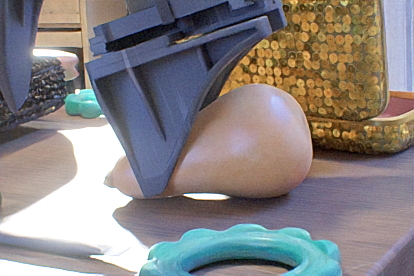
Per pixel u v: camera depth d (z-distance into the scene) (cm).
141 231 46.4
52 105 72.7
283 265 40.6
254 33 46.6
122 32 47.2
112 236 45.8
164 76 48.2
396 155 59.1
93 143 67.1
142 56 46.4
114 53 46.7
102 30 46.8
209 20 48.4
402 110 67.7
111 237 45.6
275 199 50.8
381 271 39.9
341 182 53.5
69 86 84.7
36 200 52.8
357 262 40.4
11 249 44.3
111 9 313.0
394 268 41.4
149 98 48.3
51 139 69.2
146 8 47.8
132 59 46.5
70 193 54.0
